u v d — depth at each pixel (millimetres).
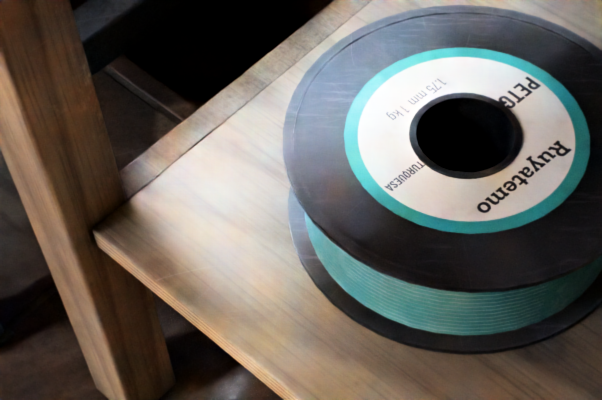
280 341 621
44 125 591
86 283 704
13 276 944
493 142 651
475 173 601
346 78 647
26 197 669
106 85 1068
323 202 595
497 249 573
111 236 668
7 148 631
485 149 661
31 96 572
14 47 544
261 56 1082
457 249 574
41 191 639
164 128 1034
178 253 659
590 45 652
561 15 759
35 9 541
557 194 591
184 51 1090
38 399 876
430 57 654
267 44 1091
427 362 609
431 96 636
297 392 602
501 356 610
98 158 641
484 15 672
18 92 563
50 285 938
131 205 681
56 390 880
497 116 633
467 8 674
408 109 631
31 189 650
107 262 708
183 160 700
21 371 891
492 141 651
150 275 651
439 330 615
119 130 1035
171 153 728
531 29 663
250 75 766
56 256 707
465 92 635
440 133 655
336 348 617
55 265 724
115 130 1035
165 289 645
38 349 902
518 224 581
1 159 1020
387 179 602
